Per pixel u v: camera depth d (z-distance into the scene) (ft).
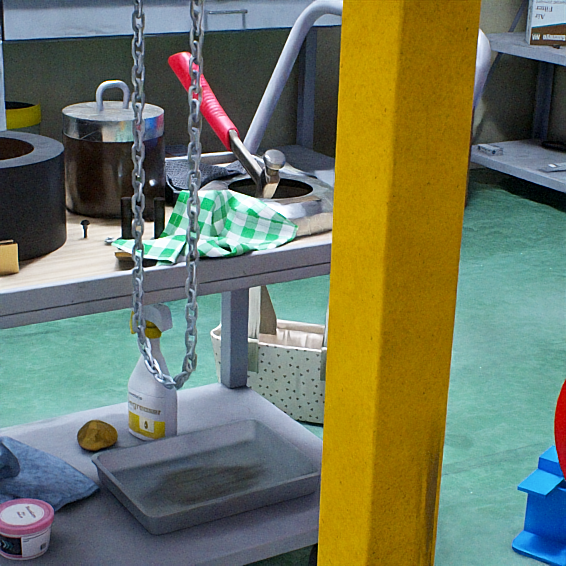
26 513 5.718
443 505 7.516
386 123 3.508
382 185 3.573
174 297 5.175
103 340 9.901
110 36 10.569
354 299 3.798
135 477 6.432
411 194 3.596
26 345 9.748
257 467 6.581
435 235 3.696
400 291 3.693
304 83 13.830
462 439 8.392
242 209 5.757
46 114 12.624
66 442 6.819
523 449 8.277
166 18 10.728
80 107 6.036
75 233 5.727
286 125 14.210
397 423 3.861
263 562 6.841
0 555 5.702
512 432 8.521
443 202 3.671
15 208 5.218
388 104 3.485
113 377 9.204
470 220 13.615
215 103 6.388
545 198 14.631
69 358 9.525
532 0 14.061
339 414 3.983
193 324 4.407
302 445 6.876
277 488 6.190
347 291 3.825
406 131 3.513
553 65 15.634
